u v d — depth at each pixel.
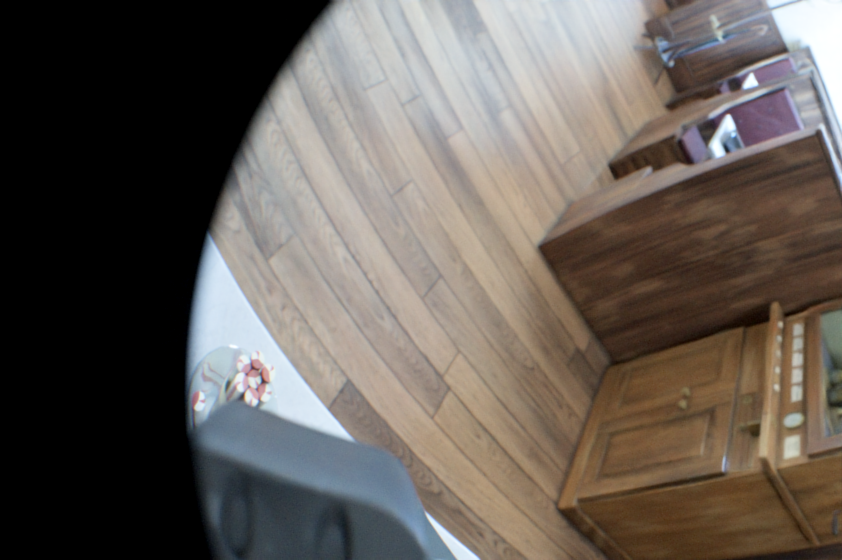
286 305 0.883
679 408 1.967
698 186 1.870
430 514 1.276
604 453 1.960
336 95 1.000
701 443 1.791
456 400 1.485
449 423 1.436
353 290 1.124
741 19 3.436
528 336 1.907
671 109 3.856
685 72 4.036
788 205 1.912
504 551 1.529
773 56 3.935
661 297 2.215
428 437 1.339
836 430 1.927
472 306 1.628
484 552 1.443
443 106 1.520
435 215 1.484
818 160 1.783
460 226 1.606
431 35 1.412
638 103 3.338
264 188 0.781
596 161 2.652
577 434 2.083
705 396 1.963
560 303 2.150
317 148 0.959
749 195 1.891
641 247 2.053
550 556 1.738
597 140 2.696
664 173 2.037
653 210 1.941
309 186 0.947
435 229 1.481
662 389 2.098
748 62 3.980
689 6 3.609
